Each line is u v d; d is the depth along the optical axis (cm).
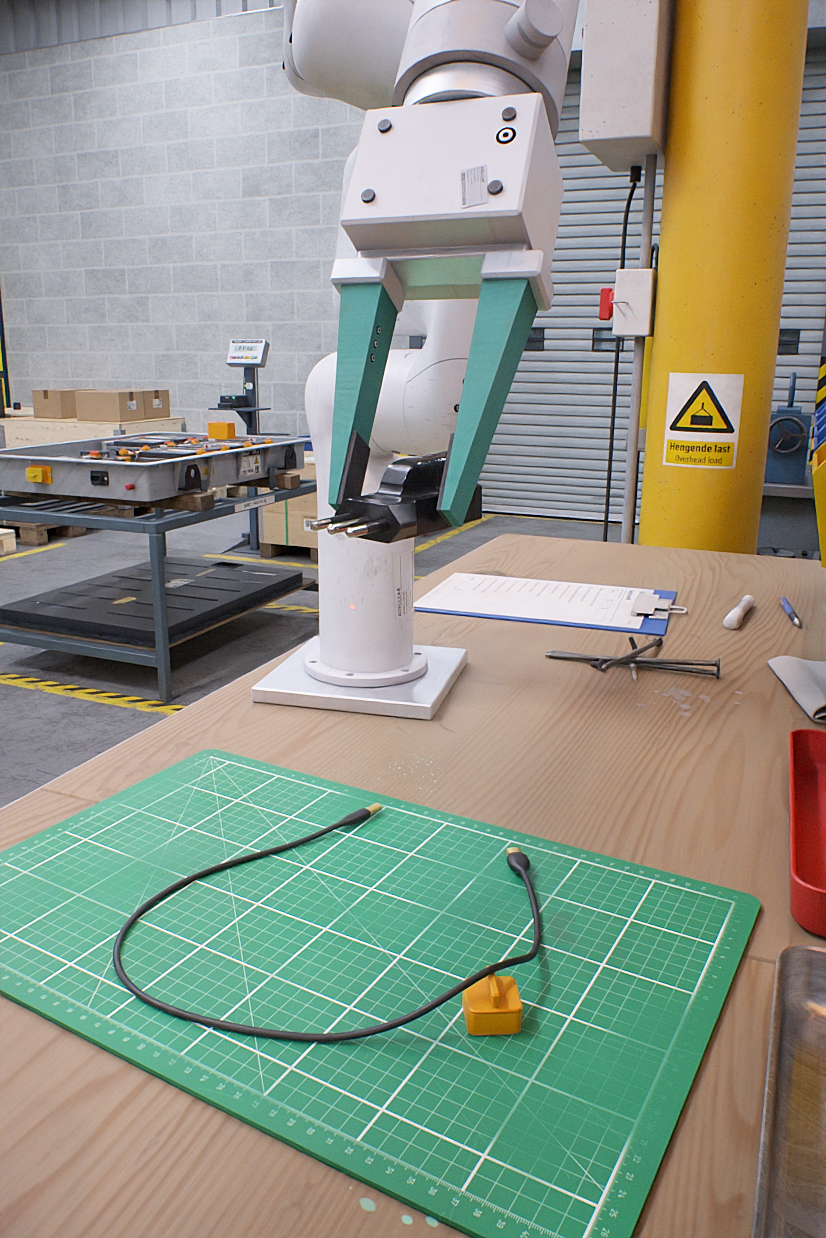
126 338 855.0
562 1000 48.1
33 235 868.1
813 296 622.6
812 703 87.4
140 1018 46.4
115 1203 36.3
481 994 46.3
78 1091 42.0
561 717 87.3
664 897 57.5
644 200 185.3
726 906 56.5
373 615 89.7
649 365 210.7
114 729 315.3
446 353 79.3
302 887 58.3
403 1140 39.2
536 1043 45.0
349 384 38.0
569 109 653.5
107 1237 34.9
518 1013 45.3
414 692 88.9
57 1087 42.2
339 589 89.6
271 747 80.0
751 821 67.8
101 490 338.0
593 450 707.0
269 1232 35.2
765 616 122.3
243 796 70.2
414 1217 36.0
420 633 113.3
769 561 155.9
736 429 180.4
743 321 174.9
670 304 180.5
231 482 376.9
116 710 332.2
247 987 48.9
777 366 643.2
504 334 36.3
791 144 169.7
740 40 162.2
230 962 50.9
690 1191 37.1
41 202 855.5
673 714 88.2
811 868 60.7
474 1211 35.9
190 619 363.6
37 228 864.4
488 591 132.1
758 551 343.4
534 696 92.6
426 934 53.6
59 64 812.6
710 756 78.9
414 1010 47.3
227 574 435.6
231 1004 47.5
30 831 65.3
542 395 711.7
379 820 66.8
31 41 831.5
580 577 143.0
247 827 65.6
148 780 72.7
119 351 861.6
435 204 36.9
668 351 182.6
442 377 79.5
